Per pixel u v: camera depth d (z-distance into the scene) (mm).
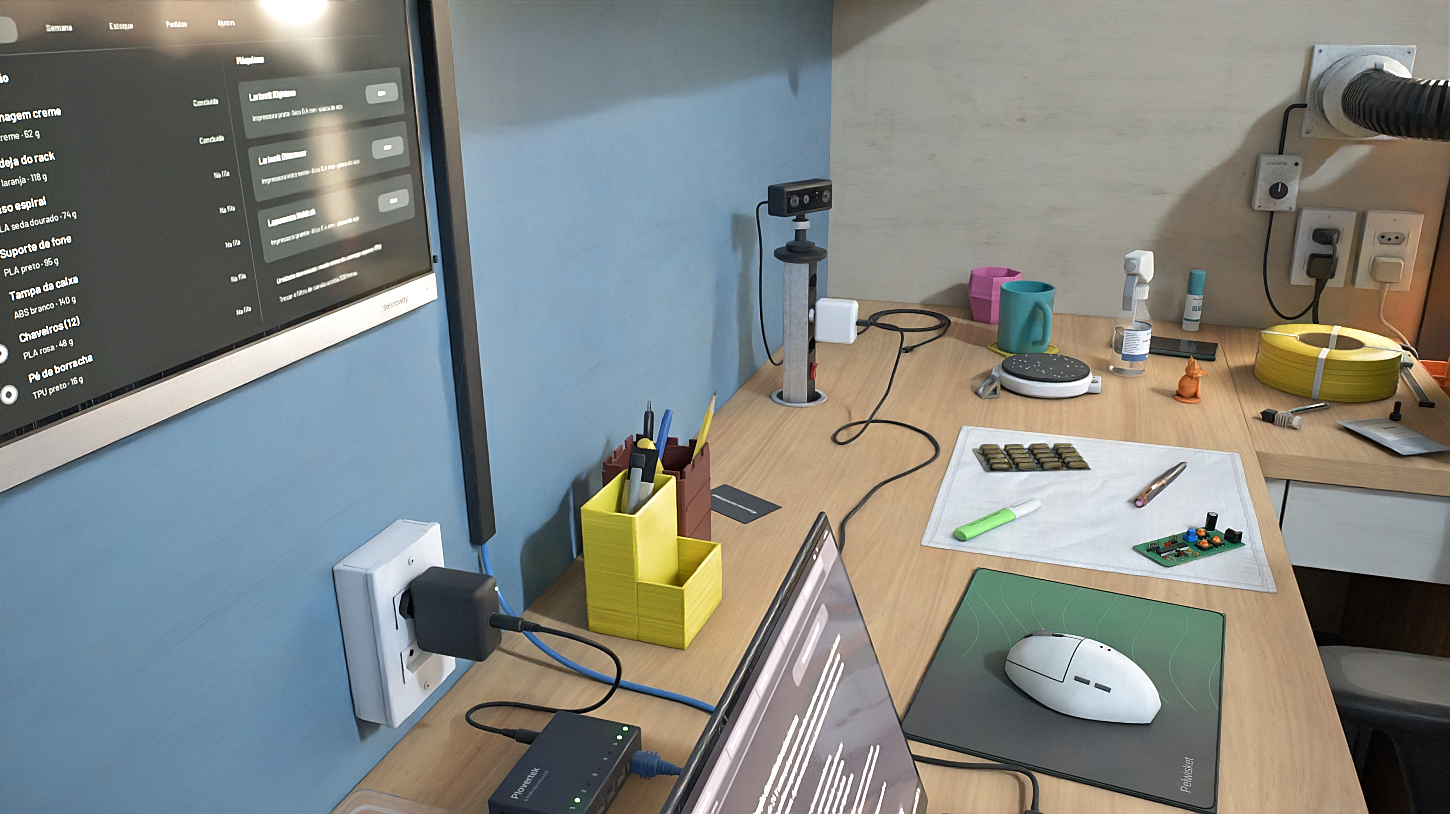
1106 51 1698
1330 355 1425
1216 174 1705
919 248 1892
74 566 511
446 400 805
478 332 839
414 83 699
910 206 1873
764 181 1528
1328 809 705
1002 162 1802
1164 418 1376
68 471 503
